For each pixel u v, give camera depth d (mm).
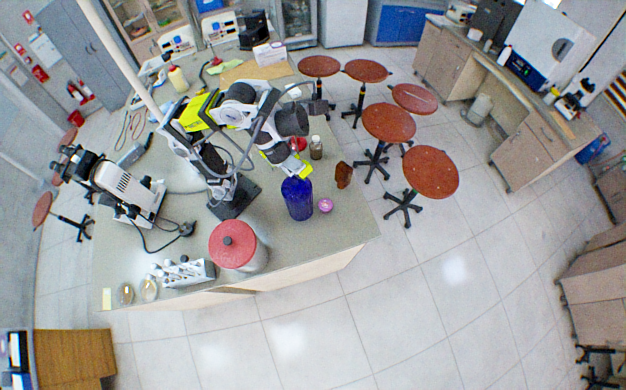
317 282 1416
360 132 1962
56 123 1954
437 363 1127
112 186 492
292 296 1378
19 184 1287
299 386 1114
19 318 909
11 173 1167
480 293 1310
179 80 973
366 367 1158
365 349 1212
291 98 964
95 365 891
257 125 319
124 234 689
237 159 817
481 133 1992
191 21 1050
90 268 1417
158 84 1102
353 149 1876
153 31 1782
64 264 1413
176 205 738
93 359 902
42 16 793
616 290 625
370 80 1446
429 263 1439
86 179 444
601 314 723
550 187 1687
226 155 828
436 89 2117
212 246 498
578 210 1545
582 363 847
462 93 1994
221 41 1326
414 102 1343
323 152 819
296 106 355
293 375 1148
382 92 2235
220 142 860
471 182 1720
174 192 755
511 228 1514
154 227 701
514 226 1520
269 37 1285
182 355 1175
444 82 1952
